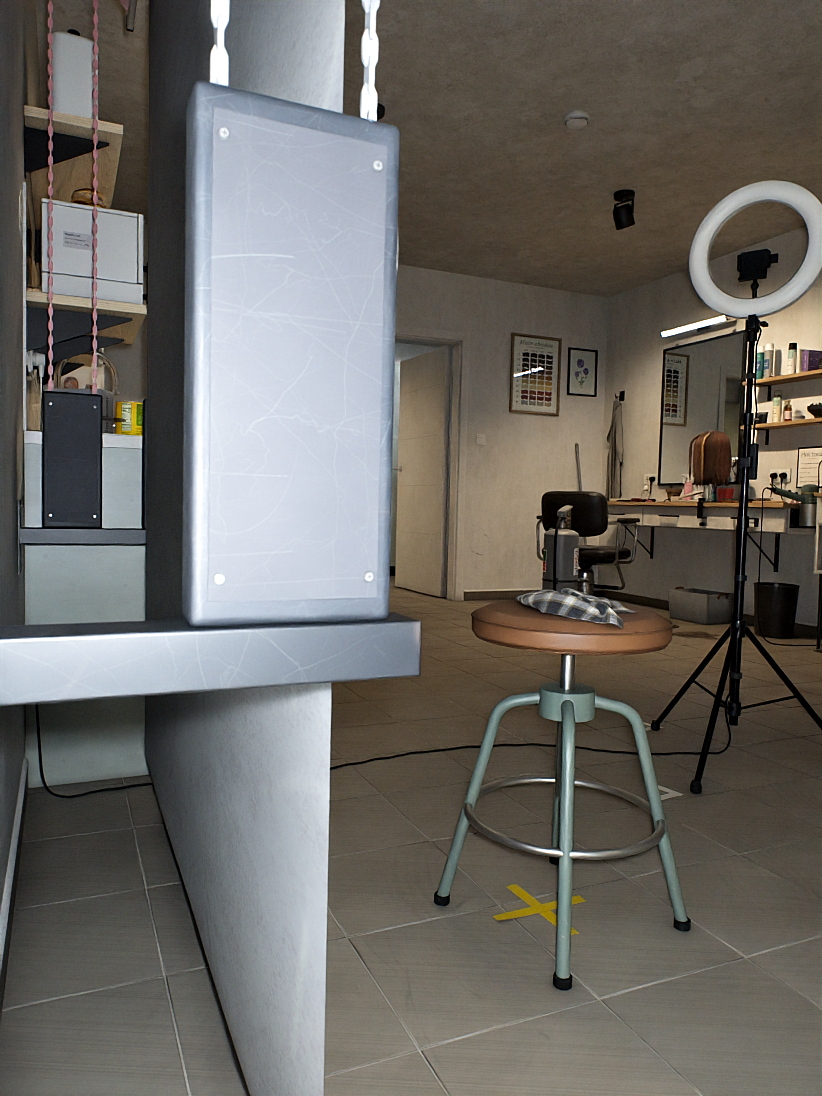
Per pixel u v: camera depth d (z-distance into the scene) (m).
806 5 2.726
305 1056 0.604
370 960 1.282
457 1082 1.015
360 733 2.542
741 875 1.614
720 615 5.201
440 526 6.260
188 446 0.441
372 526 0.479
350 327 0.466
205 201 0.429
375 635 0.480
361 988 1.207
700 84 3.247
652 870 1.626
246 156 0.436
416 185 4.348
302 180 0.449
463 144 3.840
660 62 3.095
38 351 2.299
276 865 0.682
